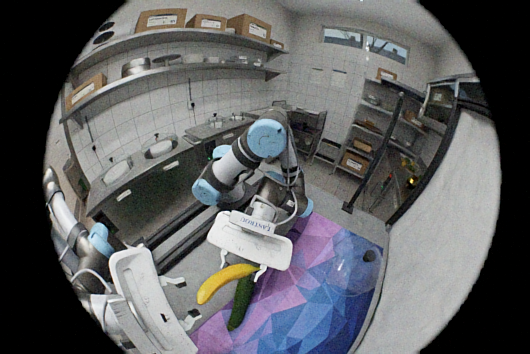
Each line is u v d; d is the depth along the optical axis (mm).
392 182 968
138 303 66
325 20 1216
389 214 808
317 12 1115
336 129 2322
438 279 91
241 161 288
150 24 241
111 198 469
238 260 406
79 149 307
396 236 432
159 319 73
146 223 765
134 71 419
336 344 169
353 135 2177
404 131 1535
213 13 656
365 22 871
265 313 274
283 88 2385
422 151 1180
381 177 1315
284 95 2532
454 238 103
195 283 314
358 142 1883
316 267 401
